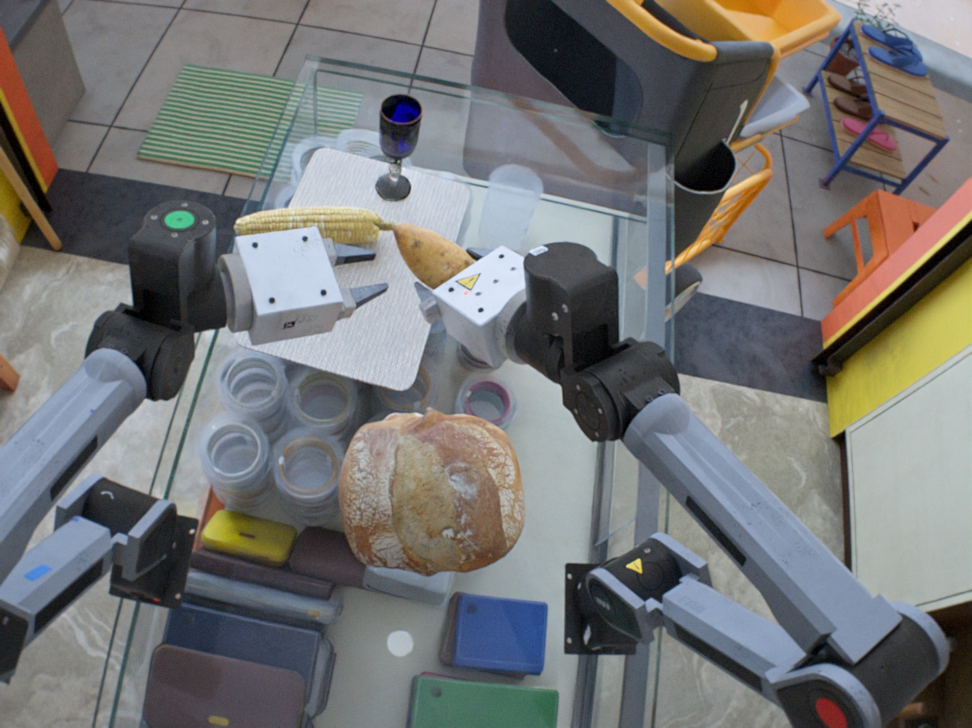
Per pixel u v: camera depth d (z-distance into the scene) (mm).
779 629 515
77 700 1418
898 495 1660
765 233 2341
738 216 2180
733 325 2154
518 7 1508
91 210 1966
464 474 717
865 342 1931
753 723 1646
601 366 549
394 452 728
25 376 1722
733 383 2064
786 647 495
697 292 2184
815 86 2764
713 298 2184
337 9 2484
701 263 2236
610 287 556
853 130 2440
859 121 2504
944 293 1619
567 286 540
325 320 667
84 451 457
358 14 2488
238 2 2433
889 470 1720
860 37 2332
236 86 2241
